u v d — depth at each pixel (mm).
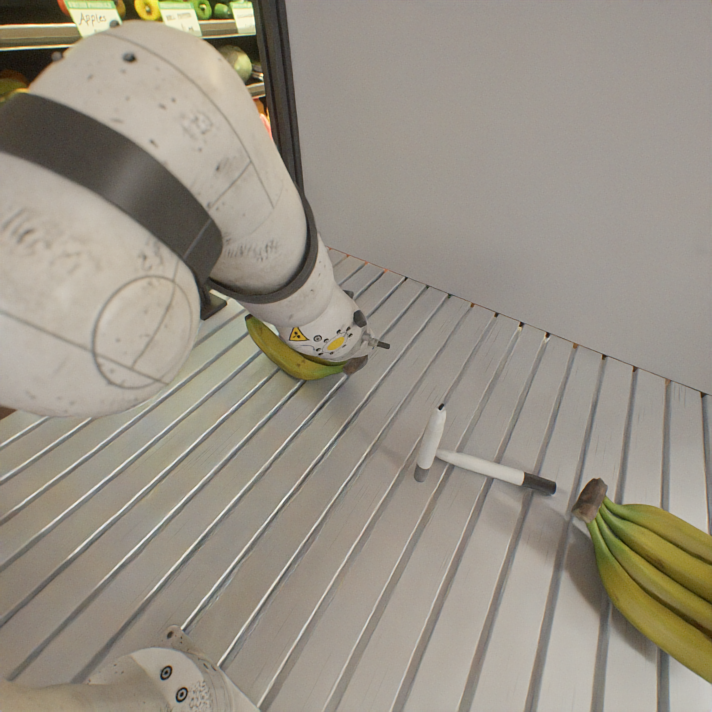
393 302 749
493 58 497
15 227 105
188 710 276
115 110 117
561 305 660
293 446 514
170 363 143
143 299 123
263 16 600
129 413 537
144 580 394
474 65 513
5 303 99
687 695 353
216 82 138
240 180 156
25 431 512
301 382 598
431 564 417
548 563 424
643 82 437
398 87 583
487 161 580
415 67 553
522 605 394
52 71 122
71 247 108
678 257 522
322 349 359
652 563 410
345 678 355
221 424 546
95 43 126
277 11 598
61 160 109
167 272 134
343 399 575
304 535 433
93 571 398
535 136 525
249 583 396
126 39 128
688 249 511
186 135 129
